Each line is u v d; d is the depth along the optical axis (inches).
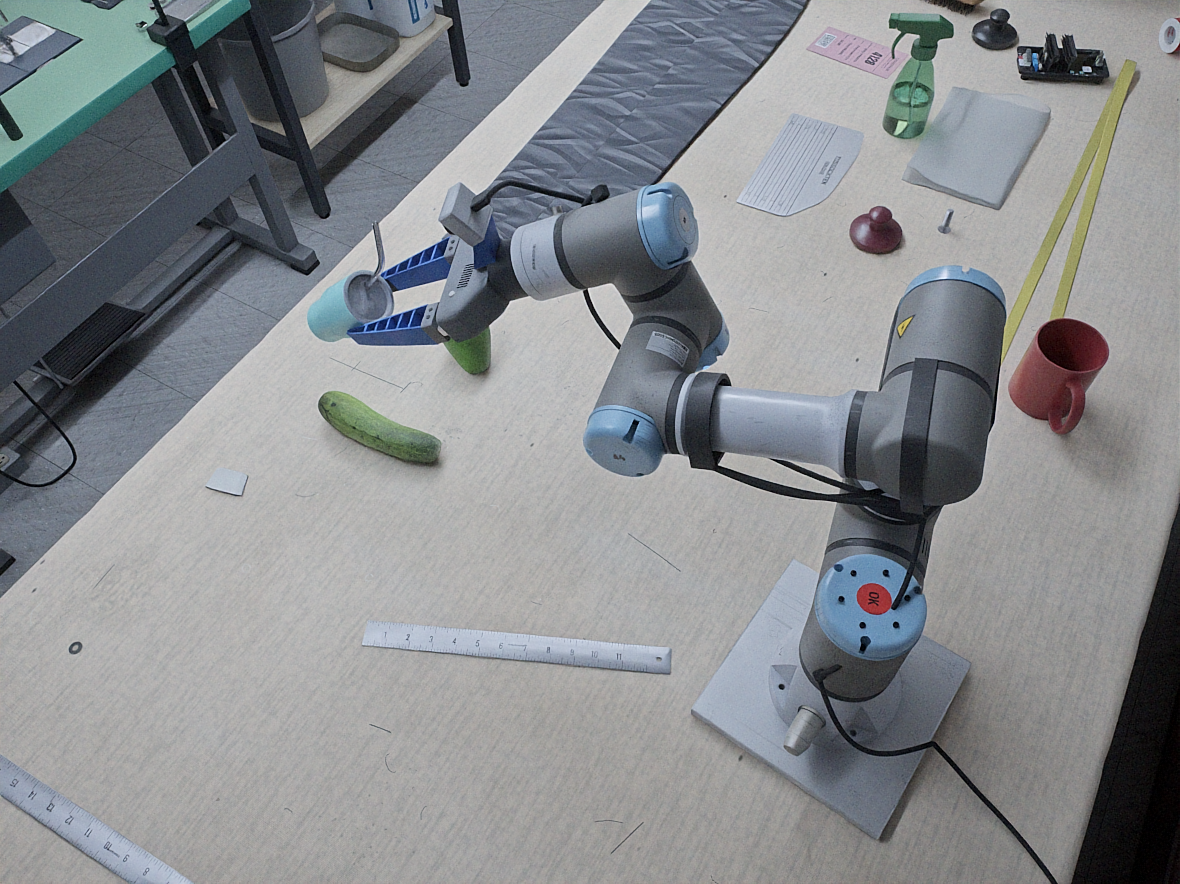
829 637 30.87
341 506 43.69
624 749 36.87
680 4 65.44
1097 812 67.21
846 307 49.48
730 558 41.43
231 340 96.03
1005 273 50.41
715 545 41.82
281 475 44.81
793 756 35.97
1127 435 44.27
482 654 39.25
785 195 54.49
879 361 47.35
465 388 47.37
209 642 40.09
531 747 37.05
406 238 53.75
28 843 35.73
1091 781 35.53
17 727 38.31
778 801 35.54
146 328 97.43
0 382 75.99
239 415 46.96
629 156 56.46
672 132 57.61
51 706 38.76
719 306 49.87
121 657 39.86
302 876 34.68
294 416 46.79
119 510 44.05
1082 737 36.47
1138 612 39.27
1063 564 40.62
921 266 50.94
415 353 48.81
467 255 31.50
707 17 64.49
